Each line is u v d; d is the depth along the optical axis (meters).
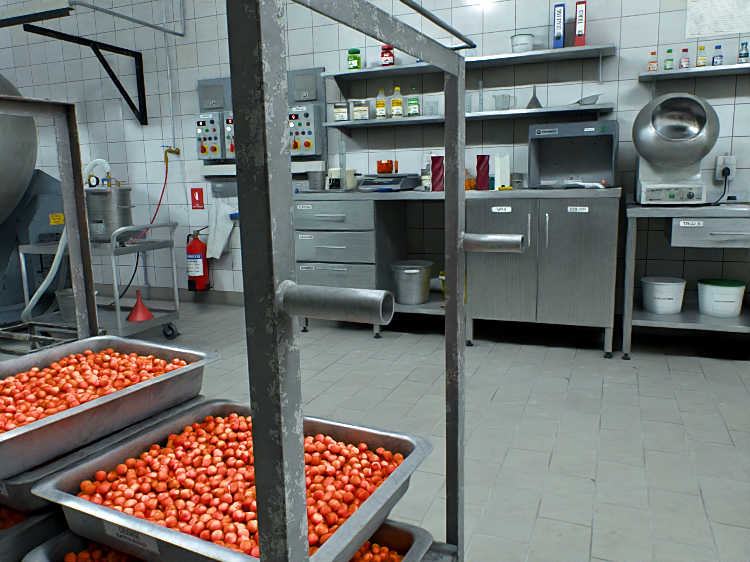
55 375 1.381
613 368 2.976
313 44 4.108
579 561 1.492
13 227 3.932
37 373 1.398
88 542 1.028
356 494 1.006
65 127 1.565
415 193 3.375
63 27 4.936
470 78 3.740
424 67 3.644
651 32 3.321
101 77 4.868
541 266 3.178
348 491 1.016
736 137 3.248
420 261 3.788
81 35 4.877
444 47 0.980
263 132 0.562
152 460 1.114
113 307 3.947
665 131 3.147
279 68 0.573
